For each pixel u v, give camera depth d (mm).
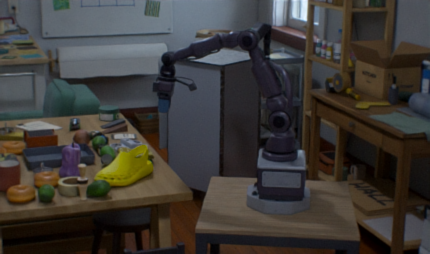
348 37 4387
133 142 3136
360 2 4372
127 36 6160
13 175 2637
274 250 4005
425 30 4202
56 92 3996
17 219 2645
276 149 2691
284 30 5921
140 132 6182
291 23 6106
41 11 5881
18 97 4594
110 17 6046
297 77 5647
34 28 5906
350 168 4864
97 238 3308
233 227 2566
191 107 4544
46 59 4553
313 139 4364
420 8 4232
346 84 4139
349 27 4373
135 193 2649
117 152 3038
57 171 2874
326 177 4790
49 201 2565
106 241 3585
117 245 3151
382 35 4627
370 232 4252
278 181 2664
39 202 2555
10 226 3673
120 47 5964
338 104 4005
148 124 6162
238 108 4530
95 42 6087
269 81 2660
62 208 2533
